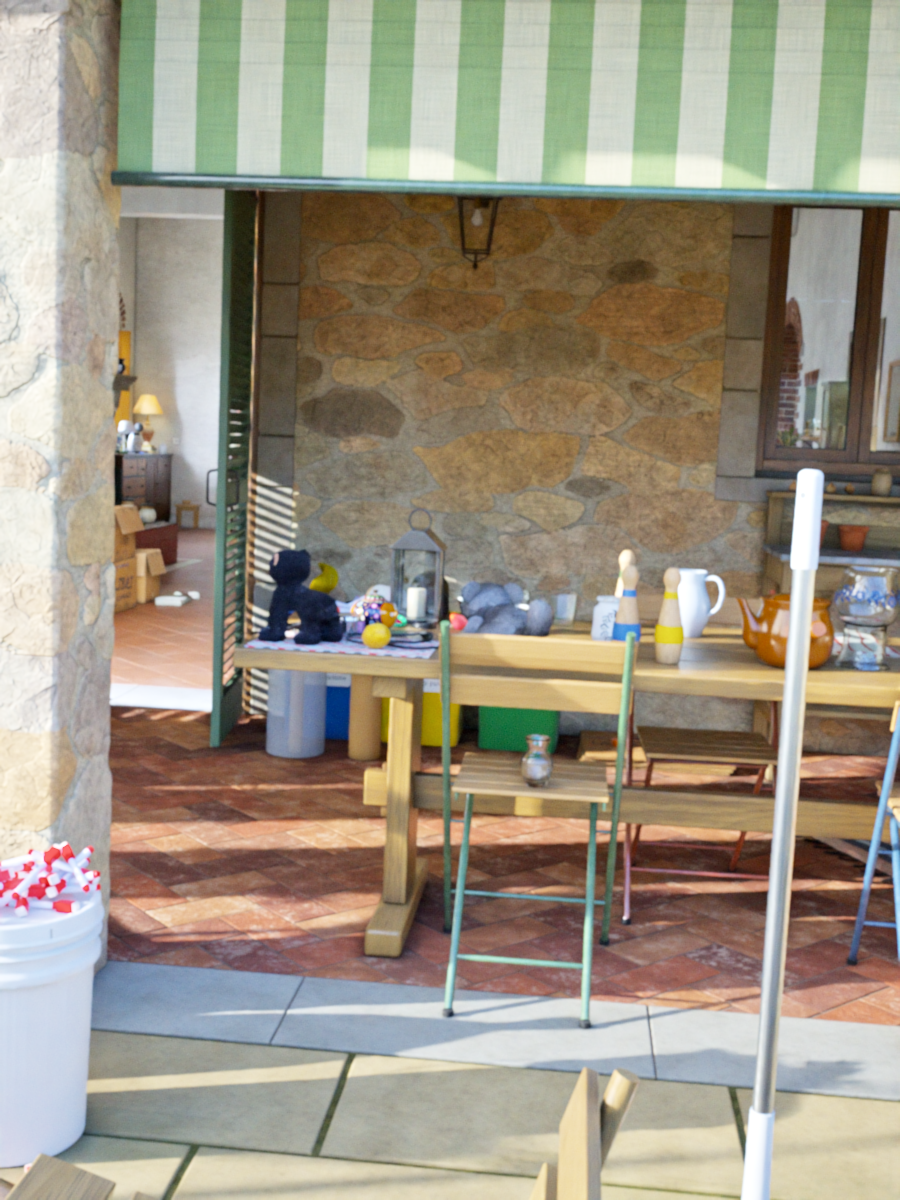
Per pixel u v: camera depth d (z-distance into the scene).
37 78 2.650
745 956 3.418
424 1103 2.589
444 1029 2.917
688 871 3.648
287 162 2.808
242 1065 2.712
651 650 3.362
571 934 3.523
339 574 5.936
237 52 2.795
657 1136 2.504
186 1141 2.420
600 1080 2.715
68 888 2.395
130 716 5.899
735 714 5.832
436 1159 2.390
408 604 3.687
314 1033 2.869
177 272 16.811
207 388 16.937
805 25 2.684
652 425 5.724
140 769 5.003
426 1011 3.004
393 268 5.755
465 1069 2.737
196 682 6.754
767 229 5.587
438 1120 2.527
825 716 5.240
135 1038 2.809
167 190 13.885
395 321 5.783
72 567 2.849
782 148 2.707
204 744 5.442
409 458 5.845
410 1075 2.701
